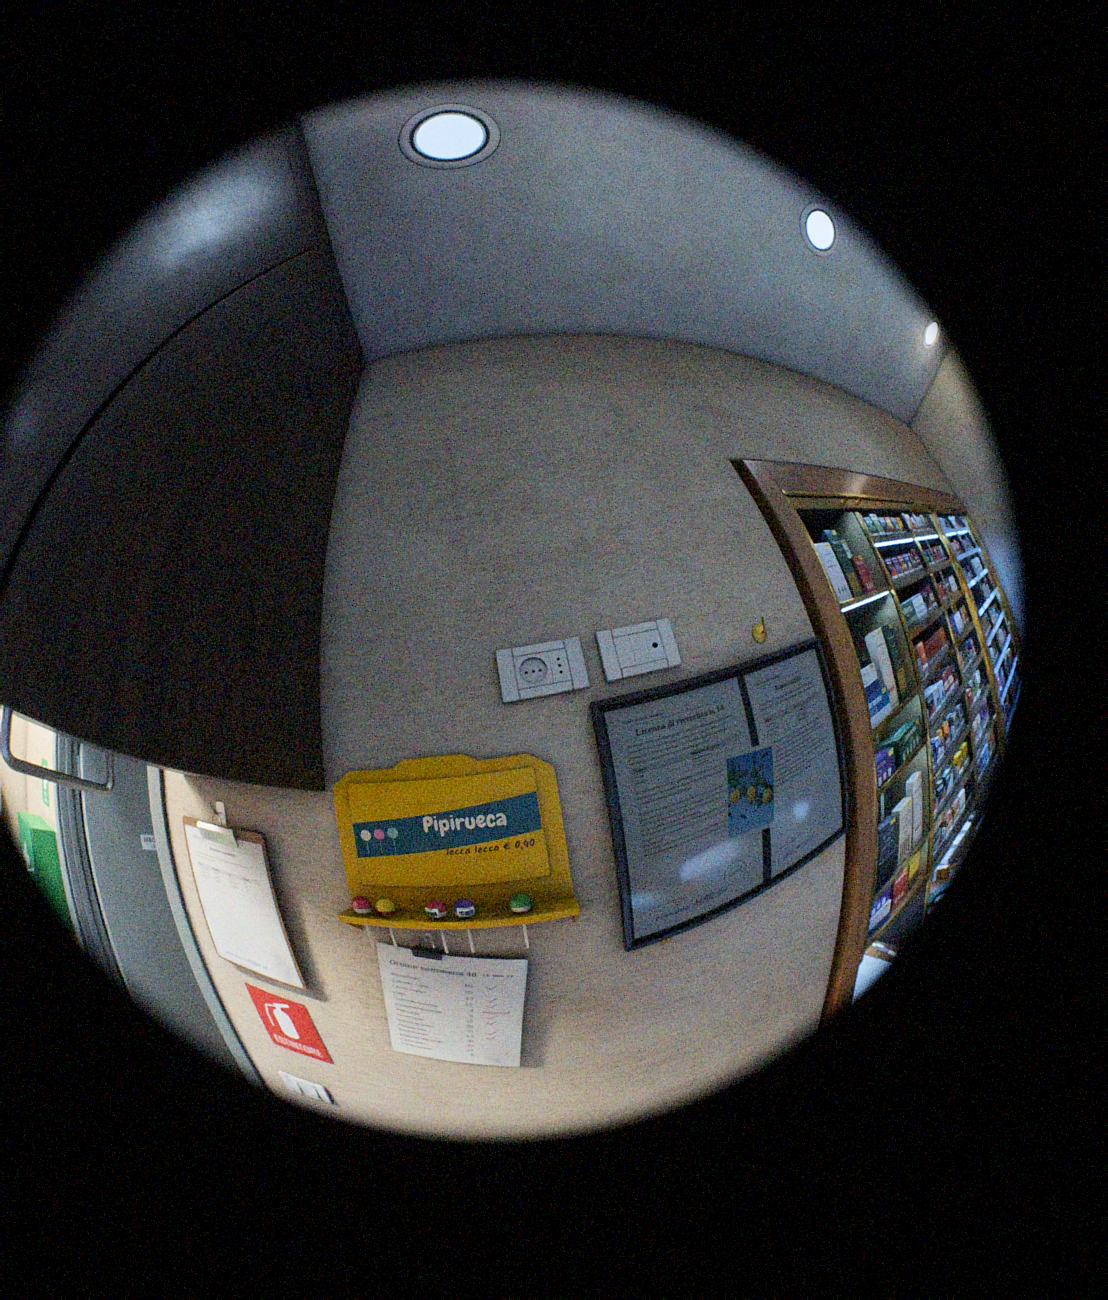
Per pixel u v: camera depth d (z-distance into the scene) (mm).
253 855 402
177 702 229
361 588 608
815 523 729
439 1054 227
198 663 271
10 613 54
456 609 578
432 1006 291
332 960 335
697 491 649
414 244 623
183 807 445
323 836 439
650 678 509
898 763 360
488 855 413
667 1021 230
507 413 775
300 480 547
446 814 440
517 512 648
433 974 325
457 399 816
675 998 258
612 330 965
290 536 505
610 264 716
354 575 620
